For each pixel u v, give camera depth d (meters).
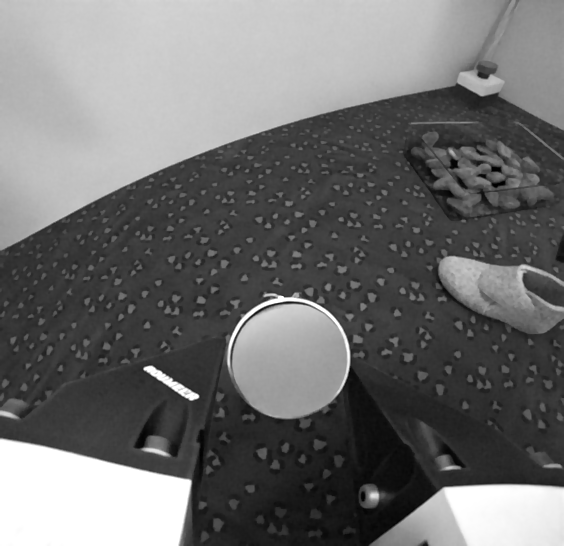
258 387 0.075
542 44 0.449
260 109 0.423
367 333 0.276
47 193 0.341
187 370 0.073
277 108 0.436
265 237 0.340
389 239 0.333
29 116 0.266
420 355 0.261
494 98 0.504
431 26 0.423
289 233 0.342
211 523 0.193
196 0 0.265
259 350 0.077
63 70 0.254
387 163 0.406
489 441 0.058
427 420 0.066
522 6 0.450
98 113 0.306
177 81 0.329
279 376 0.076
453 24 0.439
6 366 0.262
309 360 0.077
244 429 0.235
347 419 0.089
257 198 0.374
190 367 0.075
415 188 0.378
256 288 0.306
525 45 0.468
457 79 0.507
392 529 0.050
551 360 0.246
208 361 0.081
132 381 0.061
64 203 0.367
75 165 0.338
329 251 0.327
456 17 0.431
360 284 0.304
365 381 0.086
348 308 0.290
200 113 0.382
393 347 0.267
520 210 0.356
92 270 0.326
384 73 0.467
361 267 0.315
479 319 0.276
